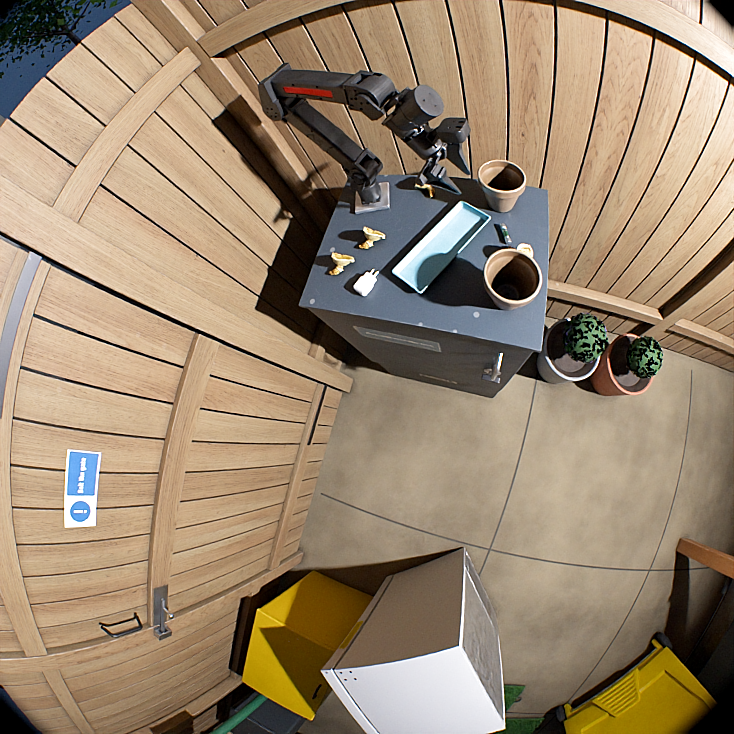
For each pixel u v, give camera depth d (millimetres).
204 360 741
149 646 594
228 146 694
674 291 736
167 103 466
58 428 393
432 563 1283
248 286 945
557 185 643
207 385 794
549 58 314
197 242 716
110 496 515
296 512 1440
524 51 326
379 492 1527
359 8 329
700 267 549
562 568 1097
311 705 772
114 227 483
